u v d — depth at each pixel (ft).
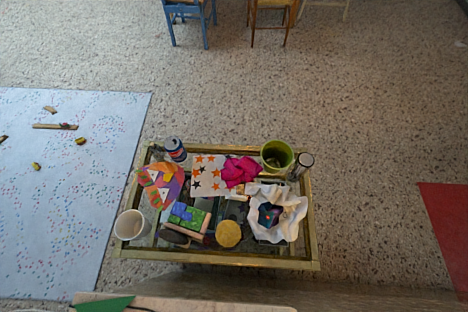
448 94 6.127
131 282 4.051
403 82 6.348
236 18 7.834
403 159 5.196
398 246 4.312
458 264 4.160
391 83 6.332
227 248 2.855
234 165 2.584
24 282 4.044
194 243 2.804
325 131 5.575
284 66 6.682
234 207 3.363
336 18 7.803
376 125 5.653
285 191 2.396
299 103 6.005
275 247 4.316
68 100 6.074
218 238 2.281
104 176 5.014
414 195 4.788
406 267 4.141
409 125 5.647
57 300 3.906
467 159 5.187
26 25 7.708
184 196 3.446
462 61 6.742
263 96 6.129
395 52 6.950
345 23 7.664
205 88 6.280
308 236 2.328
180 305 1.651
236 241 2.262
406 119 5.736
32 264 4.182
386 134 5.524
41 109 5.931
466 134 5.511
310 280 4.051
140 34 7.440
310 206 2.443
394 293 3.101
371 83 6.336
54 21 7.809
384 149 5.324
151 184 2.571
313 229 2.329
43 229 4.479
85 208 4.675
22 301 3.923
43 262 4.197
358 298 2.552
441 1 8.265
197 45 7.159
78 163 5.171
